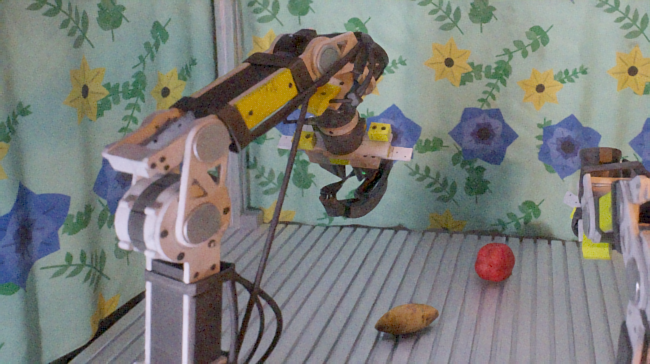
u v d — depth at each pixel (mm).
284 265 1374
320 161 946
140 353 1091
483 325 1174
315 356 1079
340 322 1173
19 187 974
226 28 1451
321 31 1482
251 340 1120
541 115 1487
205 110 661
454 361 1073
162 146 611
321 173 1544
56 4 1007
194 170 631
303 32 777
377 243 1481
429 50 1480
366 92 888
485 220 1560
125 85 1184
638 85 1456
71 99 1045
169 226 623
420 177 1528
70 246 1067
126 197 643
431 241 1498
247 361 772
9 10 944
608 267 1406
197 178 635
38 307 1037
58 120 1025
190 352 664
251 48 1514
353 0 1476
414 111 1499
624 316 1231
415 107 1496
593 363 1100
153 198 630
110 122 1156
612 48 1439
